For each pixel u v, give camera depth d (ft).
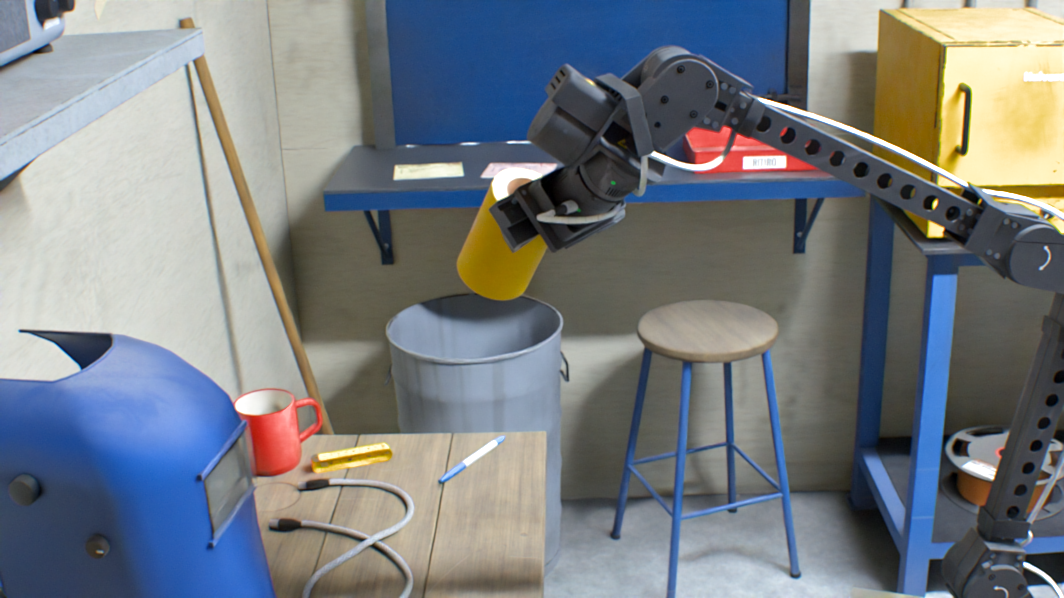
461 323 9.743
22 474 3.530
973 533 4.267
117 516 3.542
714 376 10.160
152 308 6.460
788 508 9.111
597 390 10.207
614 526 9.867
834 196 8.257
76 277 5.442
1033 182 7.435
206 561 3.740
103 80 3.505
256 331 8.618
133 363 3.789
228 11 8.054
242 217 8.329
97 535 3.551
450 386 8.571
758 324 8.897
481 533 4.629
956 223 3.763
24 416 3.543
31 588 3.676
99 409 3.569
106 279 5.810
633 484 10.515
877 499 9.406
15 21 3.637
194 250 7.231
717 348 8.504
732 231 9.724
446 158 8.982
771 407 8.887
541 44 9.100
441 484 4.995
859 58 9.241
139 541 3.592
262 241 7.449
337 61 9.263
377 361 10.123
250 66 8.612
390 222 9.680
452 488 4.962
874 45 9.206
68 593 3.659
